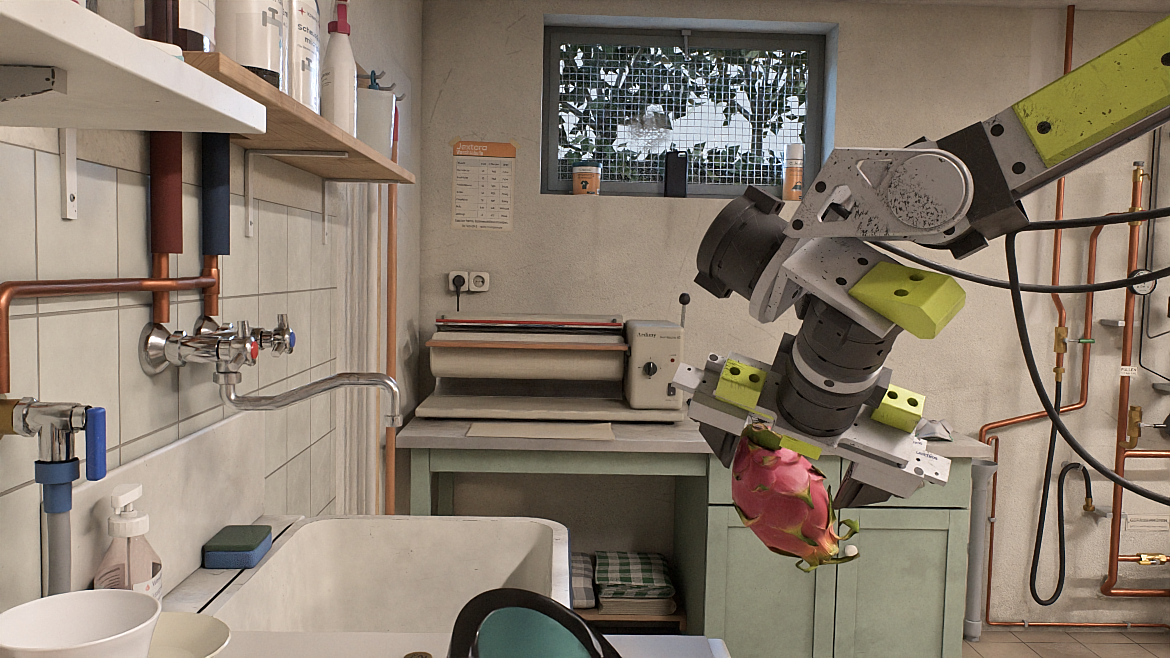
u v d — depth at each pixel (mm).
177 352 1029
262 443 1419
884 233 520
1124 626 3203
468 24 3010
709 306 3099
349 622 1424
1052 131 475
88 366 908
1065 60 3034
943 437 2464
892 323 524
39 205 817
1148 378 3165
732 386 625
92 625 572
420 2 2949
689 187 3213
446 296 3068
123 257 976
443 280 3064
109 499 935
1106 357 3156
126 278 957
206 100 513
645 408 2655
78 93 480
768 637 2501
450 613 1429
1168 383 3158
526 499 3124
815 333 546
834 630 2501
